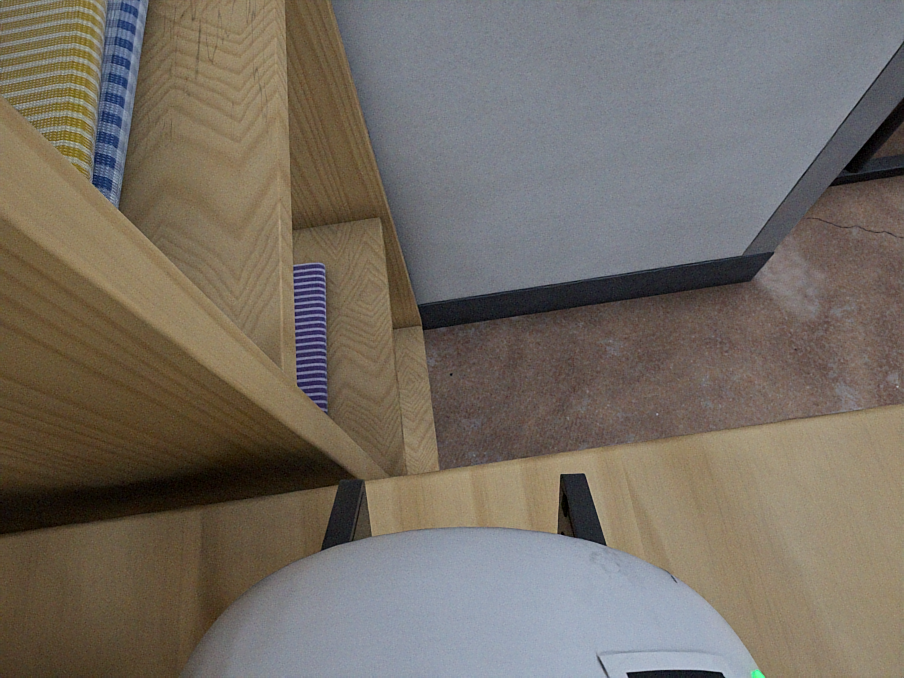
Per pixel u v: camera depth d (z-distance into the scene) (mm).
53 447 181
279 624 63
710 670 58
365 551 70
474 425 994
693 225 857
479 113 597
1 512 257
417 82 551
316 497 214
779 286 1048
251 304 247
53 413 154
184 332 128
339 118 542
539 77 564
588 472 210
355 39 500
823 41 569
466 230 792
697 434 213
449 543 69
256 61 300
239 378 156
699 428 964
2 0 279
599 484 209
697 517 202
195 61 304
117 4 299
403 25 493
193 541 212
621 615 61
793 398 971
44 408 150
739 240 917
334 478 284
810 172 768
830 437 209
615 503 206
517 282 951
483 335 1055
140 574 209
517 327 1056
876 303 1022
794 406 966
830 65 599
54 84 255
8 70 260
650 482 208
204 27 313
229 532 212
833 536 197
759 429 212
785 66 592
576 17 508
